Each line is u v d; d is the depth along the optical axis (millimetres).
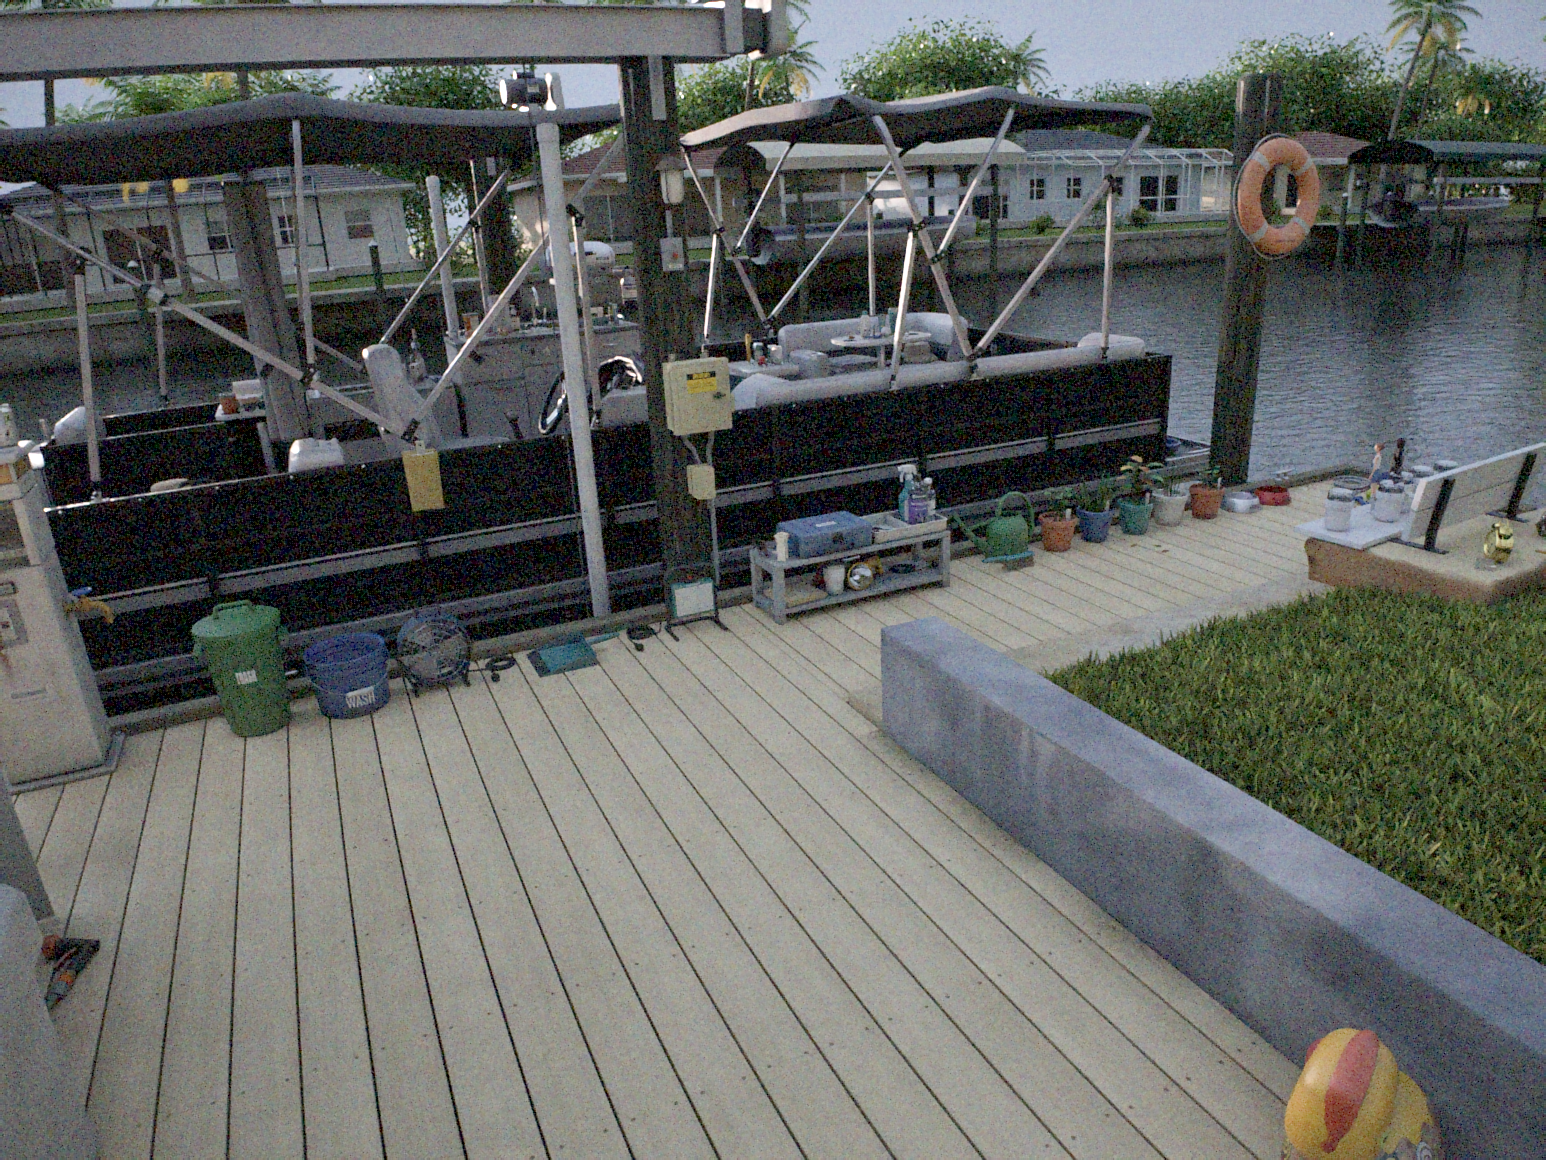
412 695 3601
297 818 2865
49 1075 1625
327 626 4284
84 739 3116
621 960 2259
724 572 4978
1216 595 4096
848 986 2150
